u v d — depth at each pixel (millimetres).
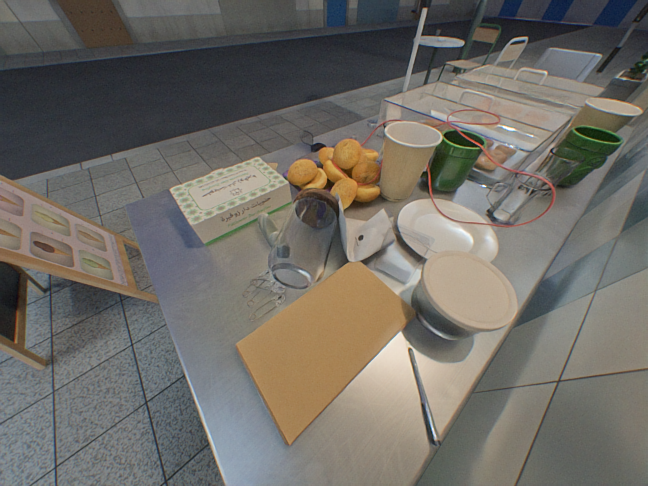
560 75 1618
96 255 1014
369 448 244
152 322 1112
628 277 235
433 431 249
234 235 445
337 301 331
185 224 463
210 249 421
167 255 410
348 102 3221
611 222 384
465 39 4047
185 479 765
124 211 1638
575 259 388
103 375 961
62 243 899
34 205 919
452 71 4449
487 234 438
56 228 929
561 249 497
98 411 881
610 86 2833
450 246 431
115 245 1191
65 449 808
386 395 276
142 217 475
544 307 343
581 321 243
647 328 171
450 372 294
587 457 136
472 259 318
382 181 507
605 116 538
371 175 506
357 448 244
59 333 1071
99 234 1144
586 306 256
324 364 276
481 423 249
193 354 303
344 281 354
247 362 276
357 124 807
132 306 1165
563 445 154
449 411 267
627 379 153
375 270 396
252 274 387
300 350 286
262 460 237
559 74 1621
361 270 368
